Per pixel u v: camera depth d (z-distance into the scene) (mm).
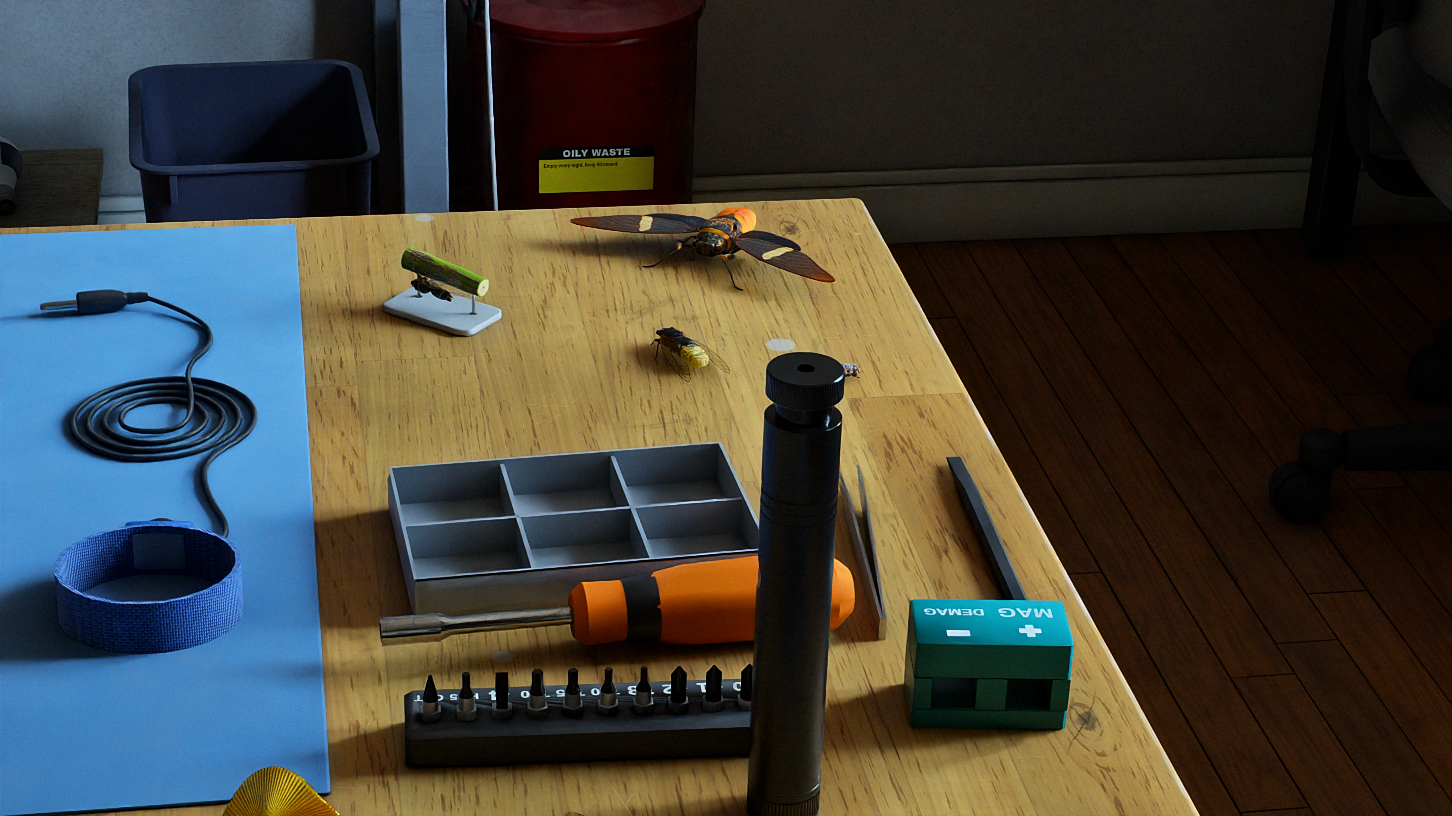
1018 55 3069
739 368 1114
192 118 2669
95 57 2882
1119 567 2479
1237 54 3117
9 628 910
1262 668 2330
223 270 1180
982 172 3121
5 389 1069
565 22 2671
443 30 2323
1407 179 2408
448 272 1140
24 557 952
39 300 1145
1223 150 3172
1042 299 3011
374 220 1241
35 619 916
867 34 3025
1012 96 3092
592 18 2678
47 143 2918
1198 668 2327
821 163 3090
